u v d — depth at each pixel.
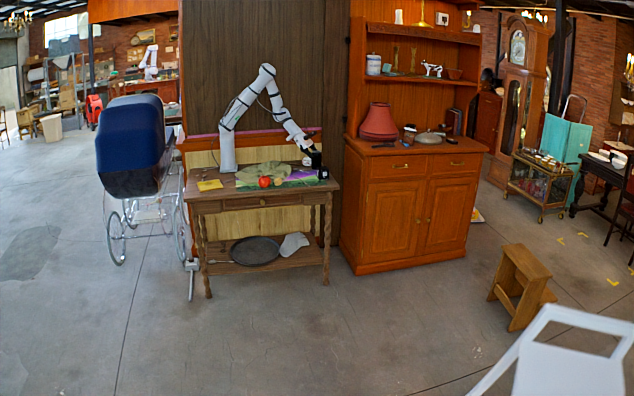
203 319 2.086
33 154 5.267
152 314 2.074
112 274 2.402
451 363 1.790
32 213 3.186
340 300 2.314
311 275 2.556
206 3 1.978
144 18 8.277
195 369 1.719
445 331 2.028
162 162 2.370
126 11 6.472
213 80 2.207
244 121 2.377
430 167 2.348
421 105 2.613
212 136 2.362
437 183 2.415
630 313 1.924
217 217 2.604
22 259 2.400
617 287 2.234
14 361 1.442
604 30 3.252
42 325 1.785
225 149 2.239
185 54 2.085
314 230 2.735
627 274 2.375
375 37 2.314
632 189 2.444
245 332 2.015
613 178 2.763
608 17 3.114
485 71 5.523
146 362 1.710
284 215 2.735
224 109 2.307
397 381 1.700
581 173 3.180
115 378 1.562
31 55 8.074
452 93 2.633
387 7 2.237
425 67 2.492
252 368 1.767
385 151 2.186
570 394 0.435
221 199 2.025
